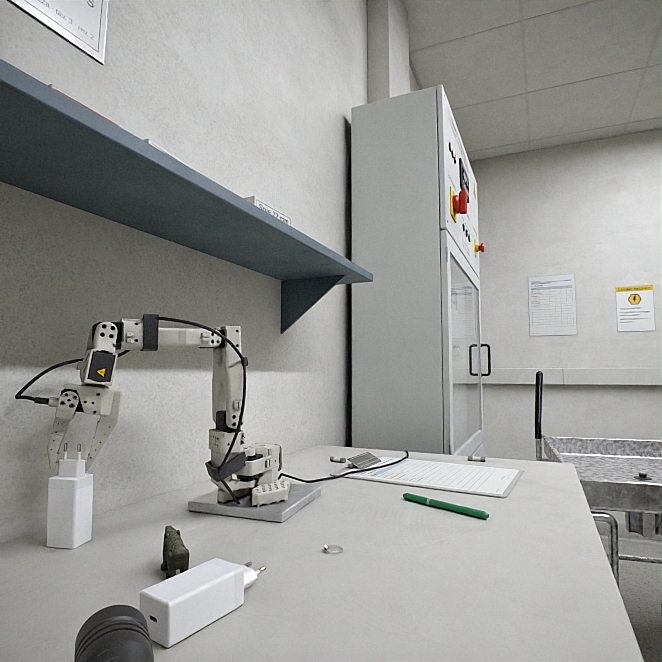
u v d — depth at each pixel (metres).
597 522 2.899
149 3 0.731
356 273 1.008
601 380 2.910
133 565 0.453
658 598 2.072
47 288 0.567
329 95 1.389
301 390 1.167
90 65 0.629
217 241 0.763
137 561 0.463
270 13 1.082
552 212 3.162
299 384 1.159
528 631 0.337
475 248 1.906
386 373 1.350
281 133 1.115
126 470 0.667
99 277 0.637
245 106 0.977
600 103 2.651
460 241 1.543
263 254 0.848
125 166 0.481
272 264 0.926
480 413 1.935
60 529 0.494
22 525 0.527
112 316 0.655
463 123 2.903
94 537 0.528
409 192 1.362
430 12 1.989
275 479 0.689
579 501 0.683
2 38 0.519
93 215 0.630
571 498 0.701
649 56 2.229
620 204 2.983
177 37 0.790
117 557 0.472
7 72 0.339
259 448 0.669
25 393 0.537
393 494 0.731
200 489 0.756
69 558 0.466
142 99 0.715
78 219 0.609
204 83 0.854
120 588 0.403
